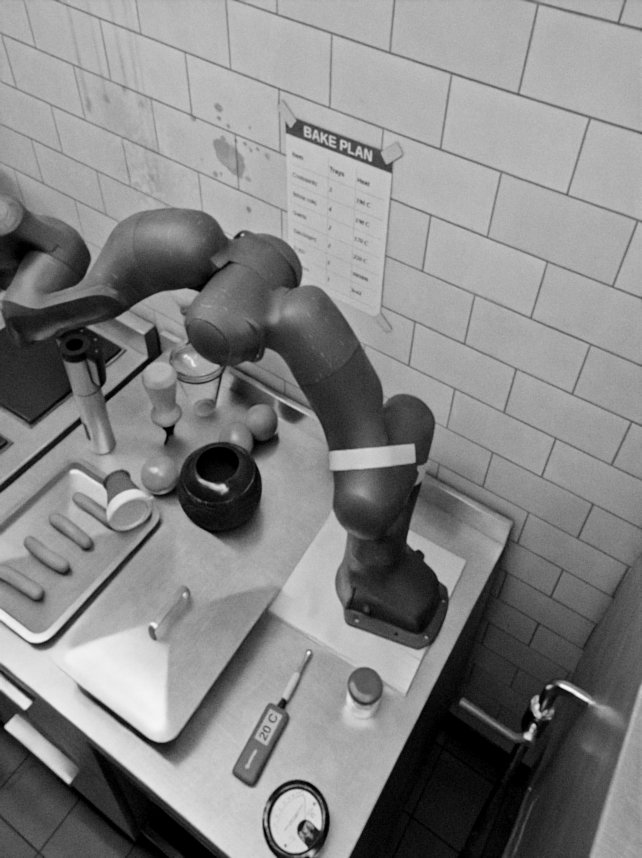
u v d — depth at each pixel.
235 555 1.338
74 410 1.659
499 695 1.852
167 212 1.009
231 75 1.195
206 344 0.970
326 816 1.080
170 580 1.296
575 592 1.455
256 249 1.028
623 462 1.198
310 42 1.077
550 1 0.868
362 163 1.144
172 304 1.671
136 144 1.423
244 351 0.977
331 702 1.240
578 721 1.079
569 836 0.751
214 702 1.230
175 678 1.182
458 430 1.374
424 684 1.269
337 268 1.305
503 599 1.605
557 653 1.607
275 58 1.128
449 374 1.303
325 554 1.410
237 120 1.242
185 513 1.413
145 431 1.612
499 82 0.954
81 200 1.636
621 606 1.172
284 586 1.360
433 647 1.314
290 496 1.515
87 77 1.393
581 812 0.740
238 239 1.045
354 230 1.232
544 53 0.904
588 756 0.846
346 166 1.165
